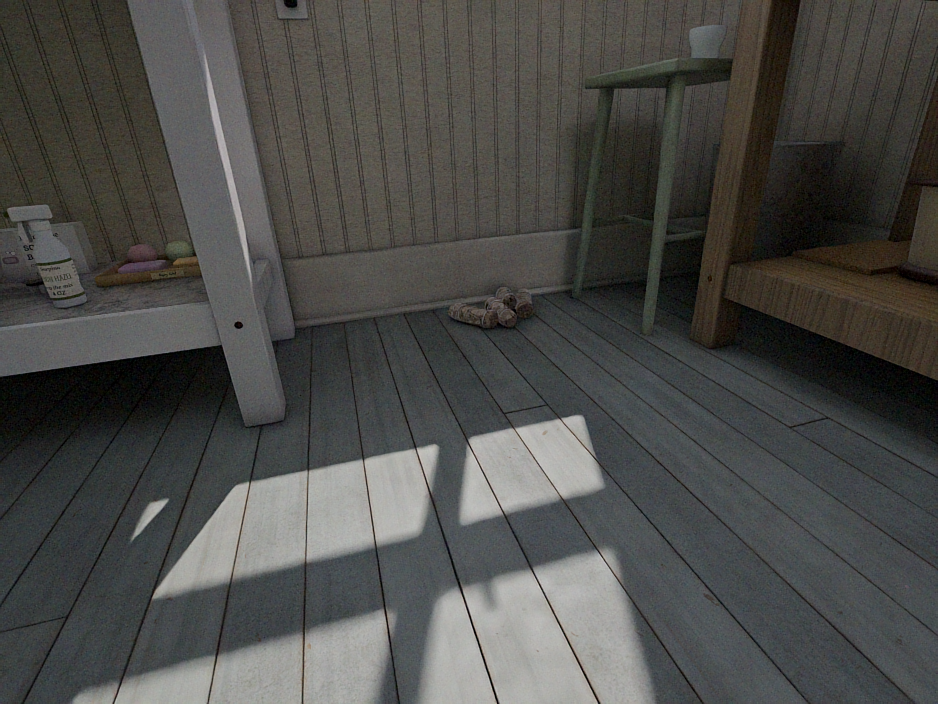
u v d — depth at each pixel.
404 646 0.483
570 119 1.357
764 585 0.526
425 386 0.990
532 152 1.364
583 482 0.697
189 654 0.483
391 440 0.817
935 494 0.637
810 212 1.239
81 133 1.062
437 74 1.218
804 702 0.416
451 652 0.475
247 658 0.477
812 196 1.218
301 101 1.158
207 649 0.488
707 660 0.455
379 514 0.657
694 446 0.761
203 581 0.566
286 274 1.289
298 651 0.482
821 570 0.538
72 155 1.073
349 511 0.665
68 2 0.971
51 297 0.793
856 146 1.342
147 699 0.444
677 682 0.438
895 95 1.228
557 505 0.656
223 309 0.782
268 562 0.588
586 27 1.272
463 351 1.141
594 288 1.545
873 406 0.840
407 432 0.837
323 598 0.539
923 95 1.170
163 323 0.773
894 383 0.909
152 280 0.940
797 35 1.448
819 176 1.197
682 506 0.643
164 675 0.464
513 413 0.879
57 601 0.548
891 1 1.200
